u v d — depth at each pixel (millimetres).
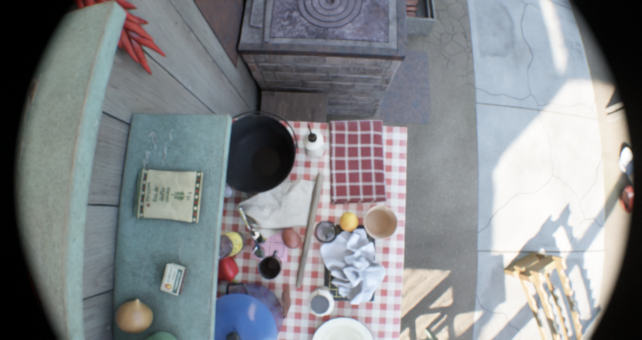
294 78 1324
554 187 1704
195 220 501
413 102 1787
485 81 1796
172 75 679
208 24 841
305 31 1086
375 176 977
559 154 1728
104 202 478
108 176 486
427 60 1820
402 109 1783
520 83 1791
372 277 929
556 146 1735
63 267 186
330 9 1097
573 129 1747
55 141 198
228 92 1072
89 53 207
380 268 891
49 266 186
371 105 1610
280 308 907
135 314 437
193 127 529
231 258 926
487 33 1839
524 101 1776
